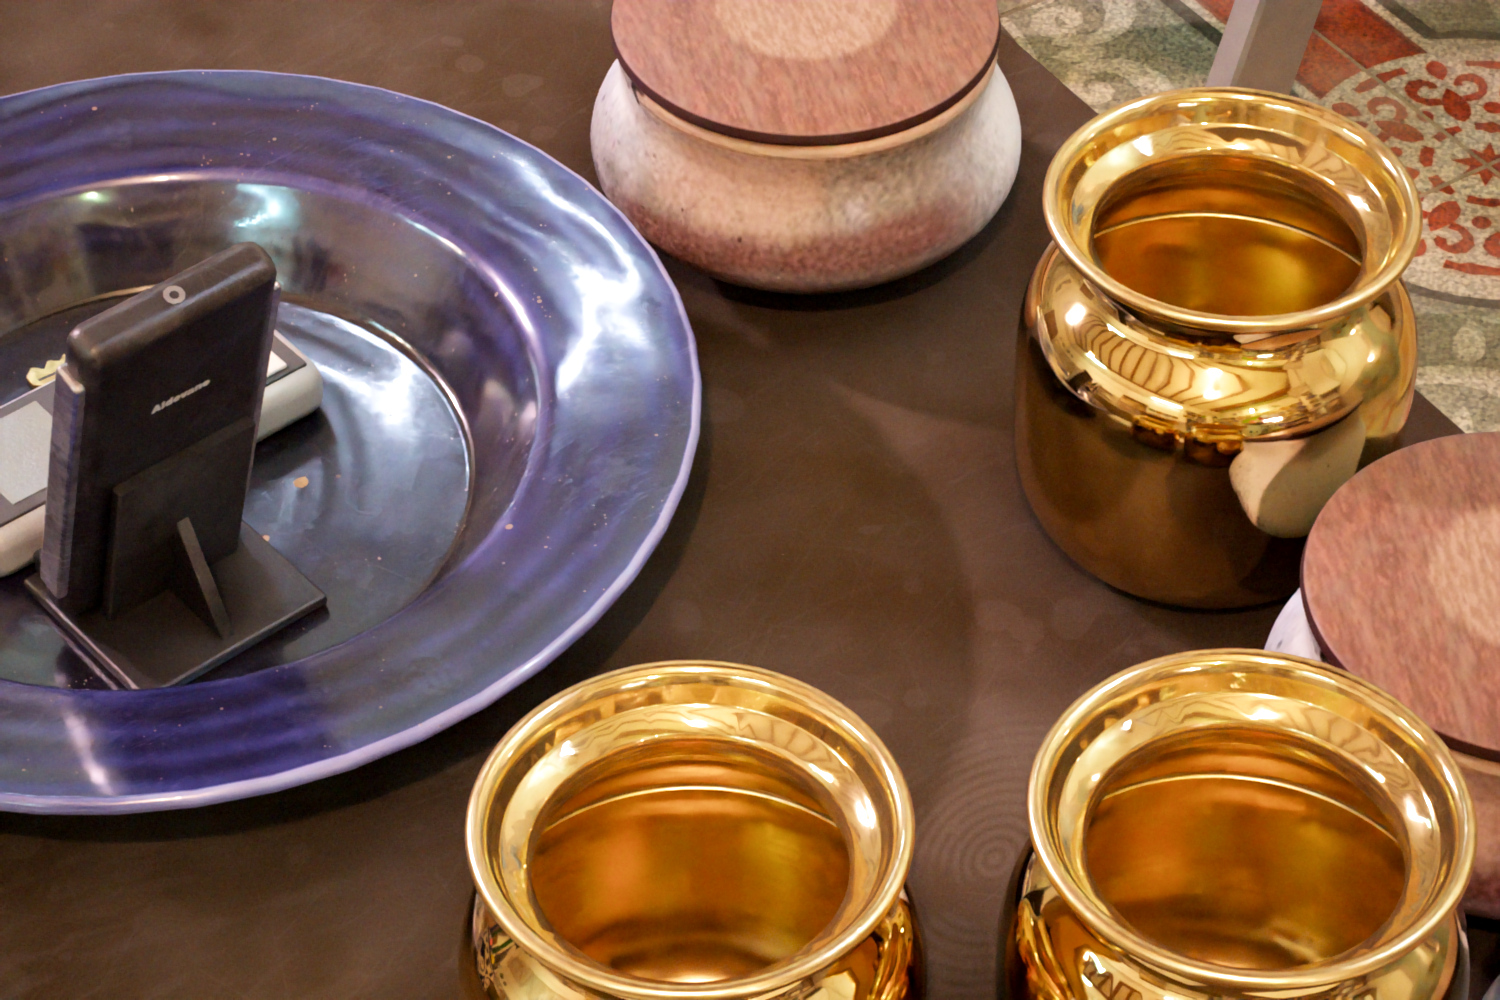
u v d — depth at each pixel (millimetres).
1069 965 777
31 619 943
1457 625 858
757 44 1019
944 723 936
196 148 1037
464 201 1019
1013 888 801
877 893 758
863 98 1005
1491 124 2651
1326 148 945
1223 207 984
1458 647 854
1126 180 945
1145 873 861
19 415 972
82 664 932
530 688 945
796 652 954
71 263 1029
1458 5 2754
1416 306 2508
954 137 1019
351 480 980
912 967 786
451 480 980
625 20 1032
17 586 952
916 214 1017
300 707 881
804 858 846
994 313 1050
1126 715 802
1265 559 935
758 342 1041
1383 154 932
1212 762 838
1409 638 857
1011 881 805
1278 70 2372
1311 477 919
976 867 902
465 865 902
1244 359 906
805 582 973
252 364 890
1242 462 911
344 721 876
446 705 878
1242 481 914
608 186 1042
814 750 797
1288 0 2336
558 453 947
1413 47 2717
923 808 916
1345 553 878
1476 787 844
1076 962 777
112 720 879
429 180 1026
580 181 1021
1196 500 920
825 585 972
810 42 1020
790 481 1000
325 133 1040
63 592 922
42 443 965
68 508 890
